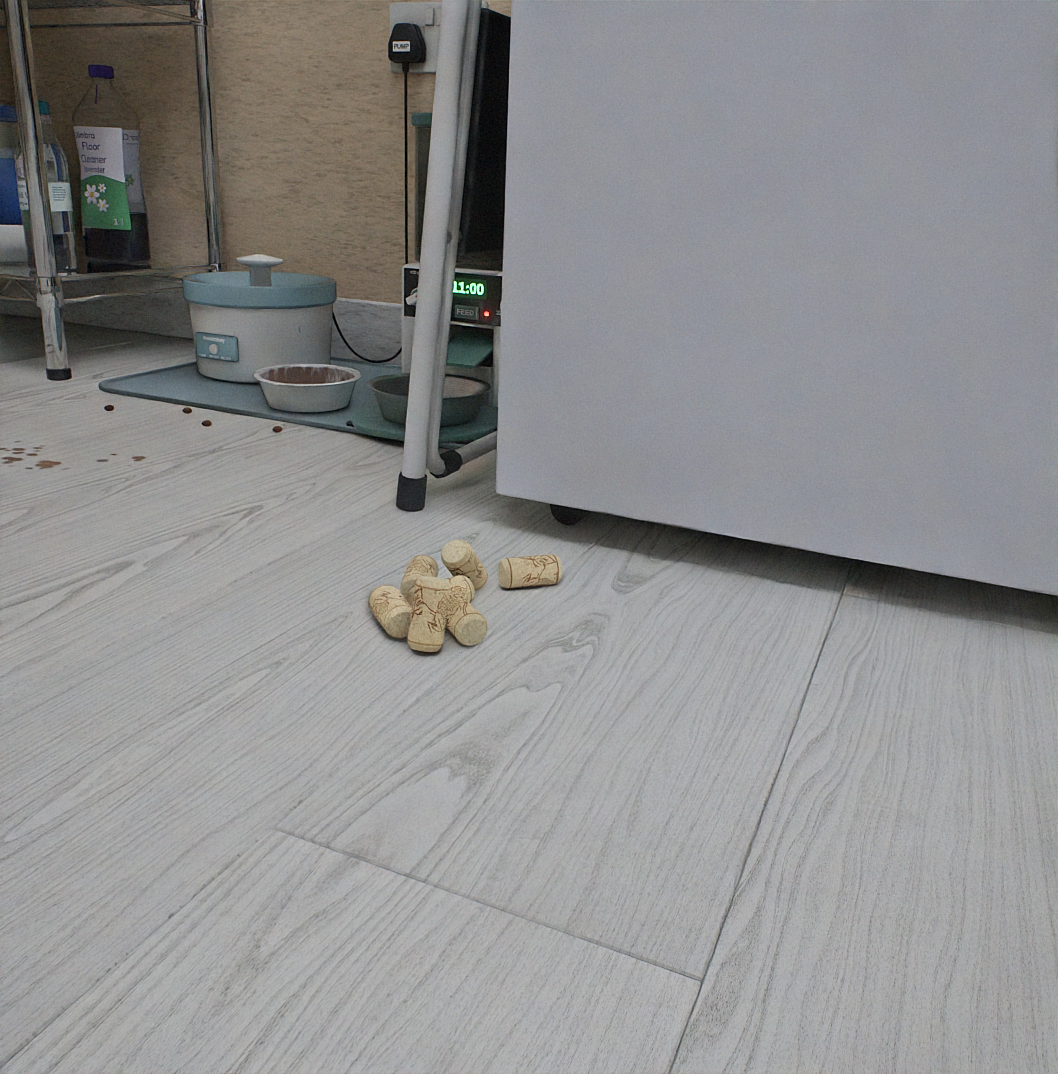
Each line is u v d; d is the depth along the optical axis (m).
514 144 0.707
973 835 0.447
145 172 1.551
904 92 0.597
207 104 1.425
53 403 1.150
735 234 0.662
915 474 0.659
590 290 0.715
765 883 0.410
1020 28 0.564
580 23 0.664
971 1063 0.329
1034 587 0.648
